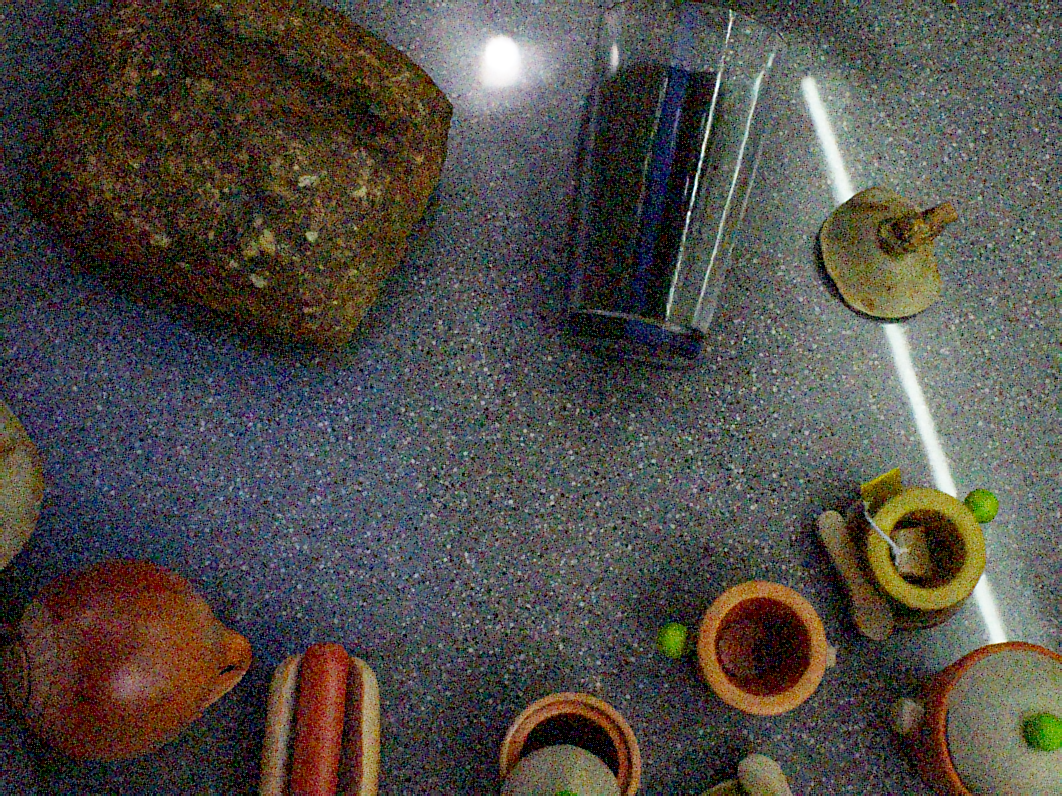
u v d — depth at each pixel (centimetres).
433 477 66.4
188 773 62.5
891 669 66.6
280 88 61.4
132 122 60.2
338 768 60.7
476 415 67.2
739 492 67.7
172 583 58.7
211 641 59.0
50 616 56.5
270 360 66.8
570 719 61.6
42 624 56.5
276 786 60.1
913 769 65.8
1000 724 58.2
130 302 66.7
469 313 68.2
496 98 70.7
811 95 72.5
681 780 64.6
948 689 59.9
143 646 56.2
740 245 70.4
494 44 71.3
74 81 62.3
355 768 60.7
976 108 73.2
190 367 66.3
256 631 64.1
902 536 64.3
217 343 66.7
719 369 68.9
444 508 66.1
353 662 61.4
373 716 60.9
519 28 71.6
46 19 69.2
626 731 60.4
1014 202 72.3
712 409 68.4
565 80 71.3
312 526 65.3
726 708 65.5
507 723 64.3
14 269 66.5
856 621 65.3
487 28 71.4
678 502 67.3
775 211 70.9
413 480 66.2
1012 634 67.6
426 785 63.4
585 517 66.7
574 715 61.0
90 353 66.0
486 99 70.6
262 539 65.0
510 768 59.9
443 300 68.2
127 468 65.0
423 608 65.1
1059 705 58.5
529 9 71.9
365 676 60.9
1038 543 68.7
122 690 55.7
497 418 67.3
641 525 66.9
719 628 63.3
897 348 70.0
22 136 67.8
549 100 71.0
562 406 67.7
